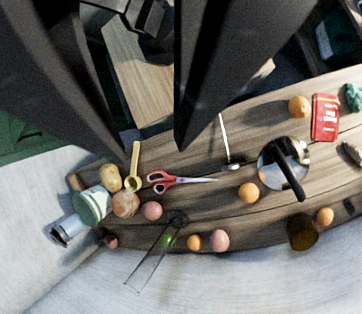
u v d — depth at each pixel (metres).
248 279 0.315
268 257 0.353
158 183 0.464
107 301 0.358
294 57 0.805
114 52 0.506
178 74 0.050
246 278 0.321
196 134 0.053
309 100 0.265
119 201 0.490
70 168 0.763
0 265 0.270
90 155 0.909
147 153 0.466
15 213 0.431
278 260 0.323
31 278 0.362
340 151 0.252
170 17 0.326
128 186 0.495
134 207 0.473
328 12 0.350
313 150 0.286
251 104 0.325
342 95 0.221
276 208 0.354
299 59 0.792
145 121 0.526
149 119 0.518
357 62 0.350
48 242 0.518
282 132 0.310
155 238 0.555
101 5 0.223
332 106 0.238
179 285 0.383
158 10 0.305
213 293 0.316
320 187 0.292
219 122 0.364
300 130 0.290
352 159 0.237
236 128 0.352
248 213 0.394
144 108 0.515
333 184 0.273
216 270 0.396
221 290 0.316
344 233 0.245
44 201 0.578
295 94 0.277
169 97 0.472
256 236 0.393
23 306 0.249
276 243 0.372
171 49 0.418
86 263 0.605
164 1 0.379
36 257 0.434
